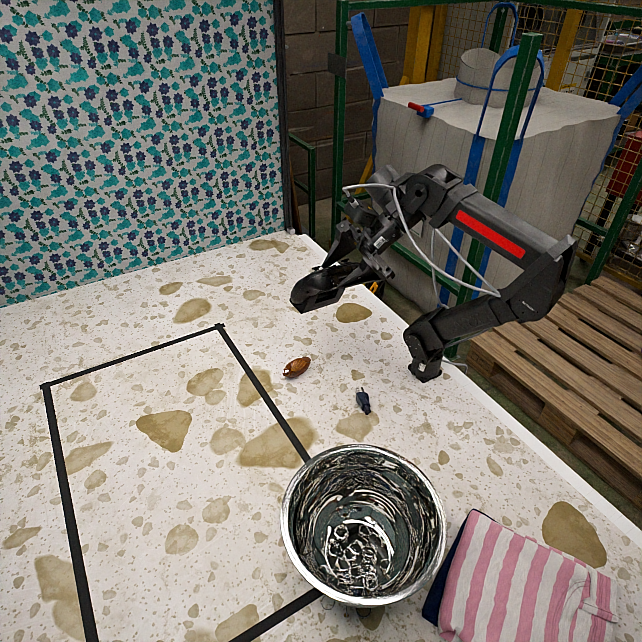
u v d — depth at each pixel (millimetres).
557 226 2036
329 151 3077
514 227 704
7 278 1145
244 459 843
